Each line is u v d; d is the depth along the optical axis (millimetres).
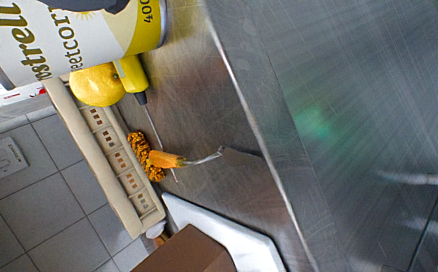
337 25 249
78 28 129
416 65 370
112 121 388
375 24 301
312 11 226
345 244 218
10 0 108
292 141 160
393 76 317
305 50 213
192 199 309
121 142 397
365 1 292
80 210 634
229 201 221
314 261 161
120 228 684
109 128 391
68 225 617
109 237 666
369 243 241
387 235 264
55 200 607
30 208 578
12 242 555
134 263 695
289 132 159
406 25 363
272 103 153
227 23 138
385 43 313
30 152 589
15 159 546
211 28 134
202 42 145
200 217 277
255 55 149
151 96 255
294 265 181
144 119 313
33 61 125
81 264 624
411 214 305
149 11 151
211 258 242
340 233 215
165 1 155
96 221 652
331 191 214
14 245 556
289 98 195
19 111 584
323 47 230
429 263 322
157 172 348
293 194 155
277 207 163
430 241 331
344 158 231
